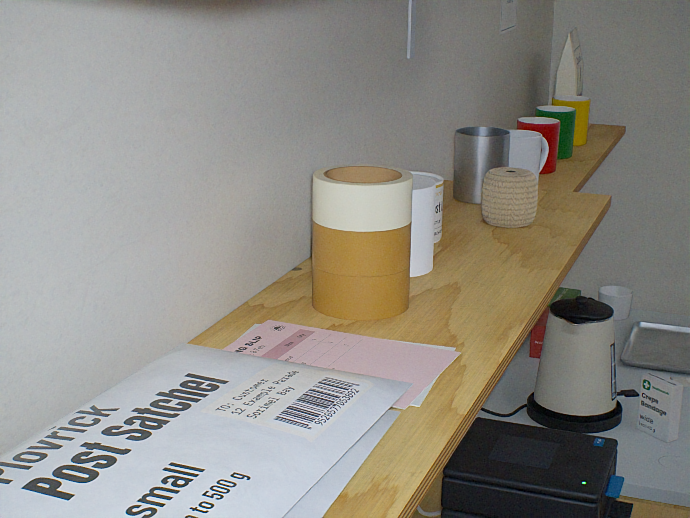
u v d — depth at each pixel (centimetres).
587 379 218.1
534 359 255.5
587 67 280.3
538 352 255.6
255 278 130.3
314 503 81.4
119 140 99.9
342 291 122.2
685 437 218.6
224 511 72.2
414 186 136.3
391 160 172.3
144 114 103.3
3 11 83.1
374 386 92.8
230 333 118.5
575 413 219.5
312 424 84.5
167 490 74.3
